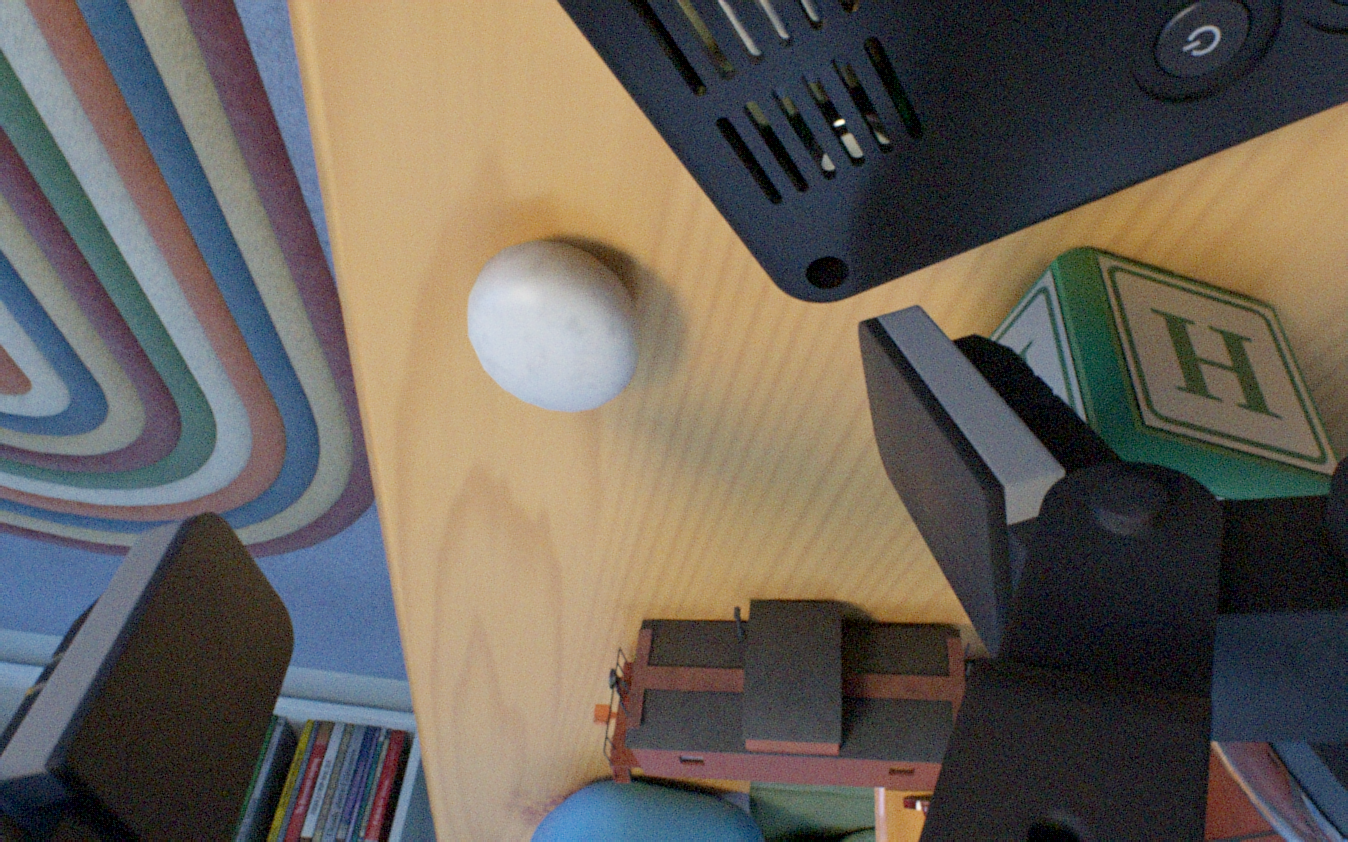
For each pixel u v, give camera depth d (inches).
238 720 3.82
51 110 28.90
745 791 15.01
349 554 52.58
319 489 46.52
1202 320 5.18
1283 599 2.44
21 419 43.08
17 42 27.04
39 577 57.49
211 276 34.74
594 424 7.09
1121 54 3.41
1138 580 2.36
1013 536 2.90
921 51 3.45
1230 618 2.46
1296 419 4.93
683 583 9.16
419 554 8.99
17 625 64.08
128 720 3.19
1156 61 3.52
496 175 5.22
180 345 37.89
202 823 3.41
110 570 56.09
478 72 4.70
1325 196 5.01
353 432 42.48
